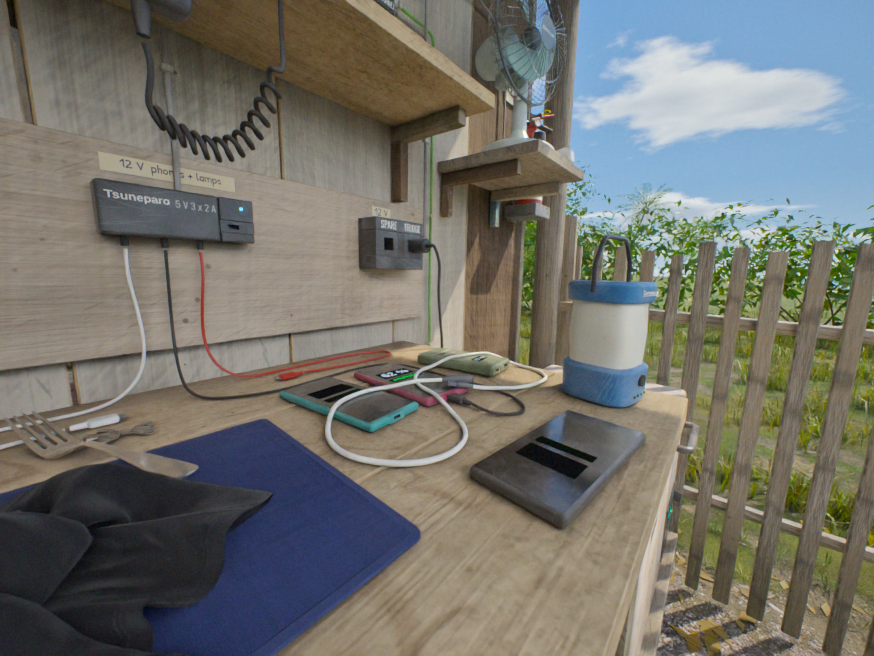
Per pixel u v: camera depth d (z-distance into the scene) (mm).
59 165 362
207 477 261
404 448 318
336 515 224
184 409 394
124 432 329
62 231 369
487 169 764
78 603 154
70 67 375
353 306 670
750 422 1012
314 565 186
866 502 885
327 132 612
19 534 137
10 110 348
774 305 952
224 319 498
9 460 286
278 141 551
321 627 158
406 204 777
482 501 247
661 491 285
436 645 152
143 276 424
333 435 340
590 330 433
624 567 194
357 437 337
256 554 192
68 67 374
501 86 814
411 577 185
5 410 367
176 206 417
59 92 371
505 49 726
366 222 639
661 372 1141
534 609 169
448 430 358
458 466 291
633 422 385
